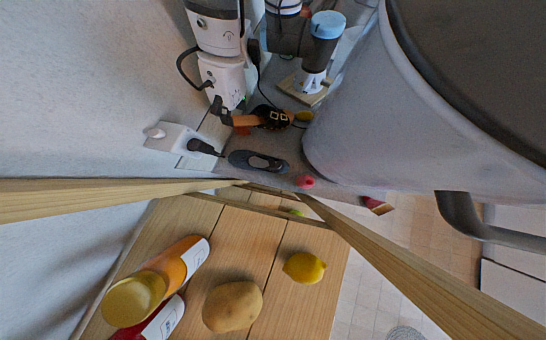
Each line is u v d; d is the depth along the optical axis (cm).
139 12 14.9
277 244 23.7
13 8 9.2
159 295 13.7
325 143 21.4
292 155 44.9
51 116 12.1
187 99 25.1
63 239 16.0
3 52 9.4
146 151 21.5
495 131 5.8
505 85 5.6
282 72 52.6
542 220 95.6
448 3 6.5
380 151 12.6
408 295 10.5
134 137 19.1
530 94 5.5
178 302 20.3
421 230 122.2
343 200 41.7
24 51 10.0
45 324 17.4
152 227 24.1
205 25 14.6
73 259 17.7
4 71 9.6
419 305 9.7
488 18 6.0
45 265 15.4
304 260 20.2
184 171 31.8
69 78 12.3
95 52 13.1
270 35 32.6
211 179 38.8
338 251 23.5
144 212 25.5
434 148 8.8
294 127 47.2
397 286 11.4
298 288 22.2
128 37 14.9
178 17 18.7
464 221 9.1
